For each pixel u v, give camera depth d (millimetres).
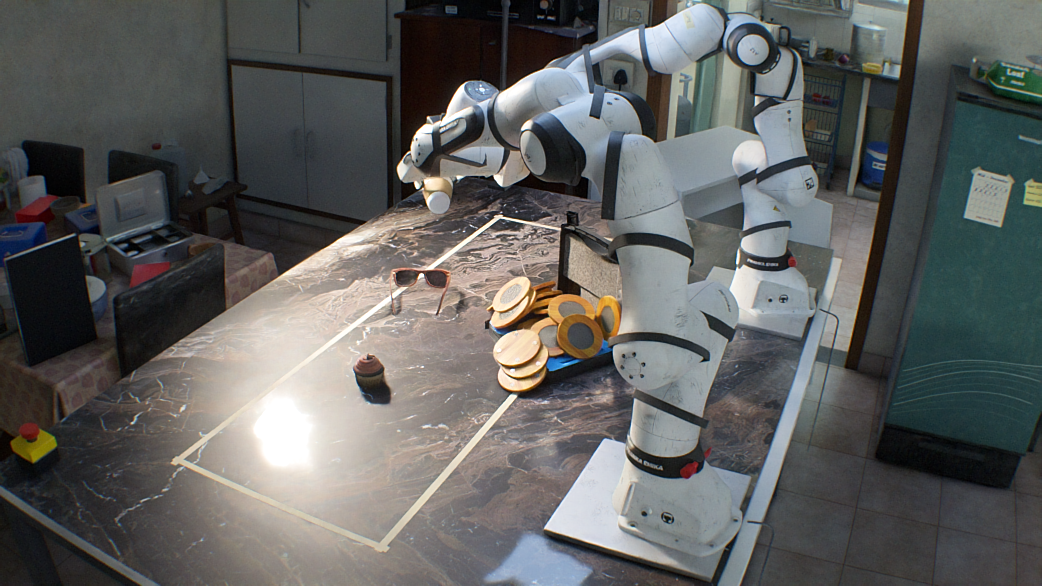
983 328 2656
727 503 1397
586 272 1989
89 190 3698
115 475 1470
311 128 4285
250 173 4571
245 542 1353
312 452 1584
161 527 1362
